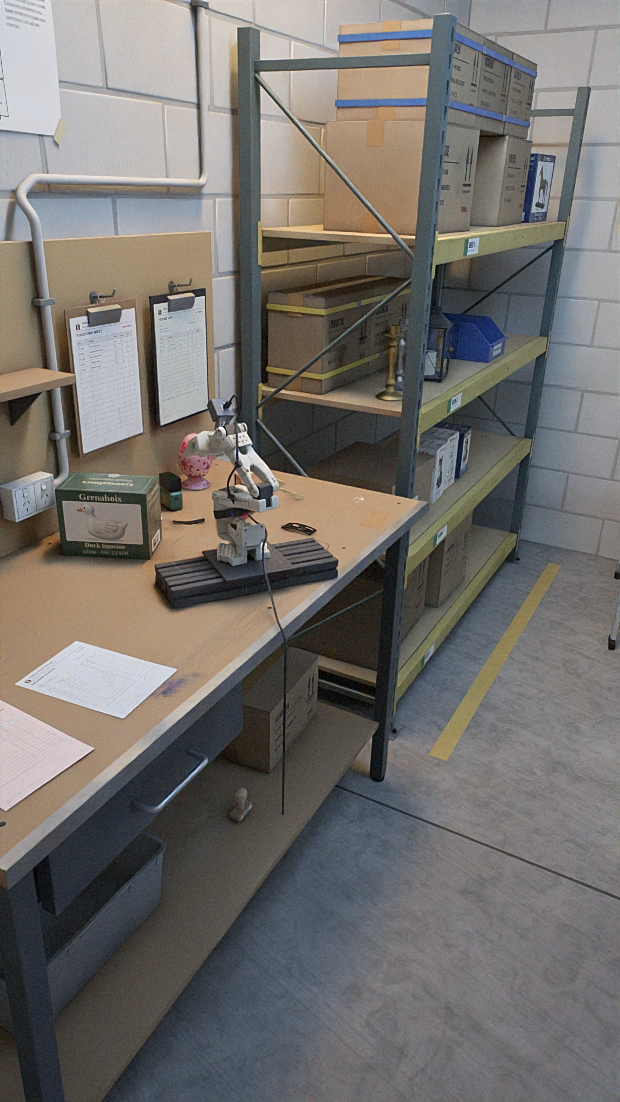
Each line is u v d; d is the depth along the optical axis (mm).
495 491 4071
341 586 1664
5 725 1183
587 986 1827
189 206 2051
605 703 2818
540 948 1910
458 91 2153
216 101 2057
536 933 1947
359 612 2626
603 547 3910
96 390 1800
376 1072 1638
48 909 1128
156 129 1886
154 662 1346
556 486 3912
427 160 1911
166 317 1960
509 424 3912
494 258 3670
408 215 2131
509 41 3345
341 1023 1727
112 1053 1439
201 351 2118
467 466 3218
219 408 1605
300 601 1555
